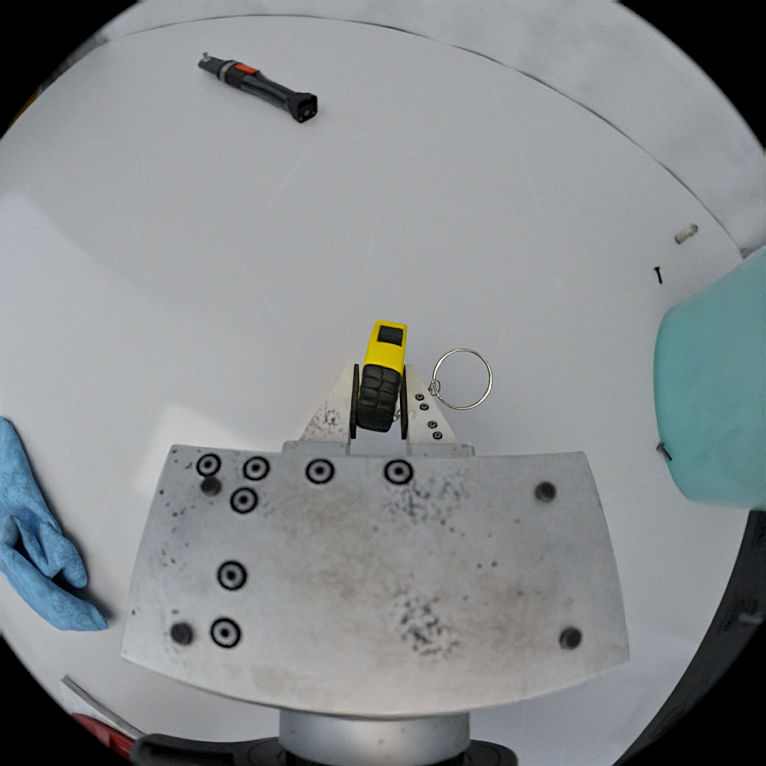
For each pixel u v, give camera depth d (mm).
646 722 208
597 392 282
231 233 273
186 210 274
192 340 253
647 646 238
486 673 56
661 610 248
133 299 254
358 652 61
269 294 266
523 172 323
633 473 272
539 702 220
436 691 54
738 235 372
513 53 352
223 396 249
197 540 76
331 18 377
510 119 344
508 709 217
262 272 269
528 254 299
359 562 76
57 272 249
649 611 247
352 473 93
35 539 174
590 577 70
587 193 331
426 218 294
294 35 355
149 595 64
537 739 207
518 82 373
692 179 368
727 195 326
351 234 283
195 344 253
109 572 208
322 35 358
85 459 224
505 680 54
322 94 320
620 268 314
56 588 163
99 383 237
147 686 186
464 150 319
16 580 158
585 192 331
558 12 231
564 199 322
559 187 326
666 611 248
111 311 249
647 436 281
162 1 284
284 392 254
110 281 254
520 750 203
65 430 225
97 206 266
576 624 61
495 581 72
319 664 58
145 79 316
